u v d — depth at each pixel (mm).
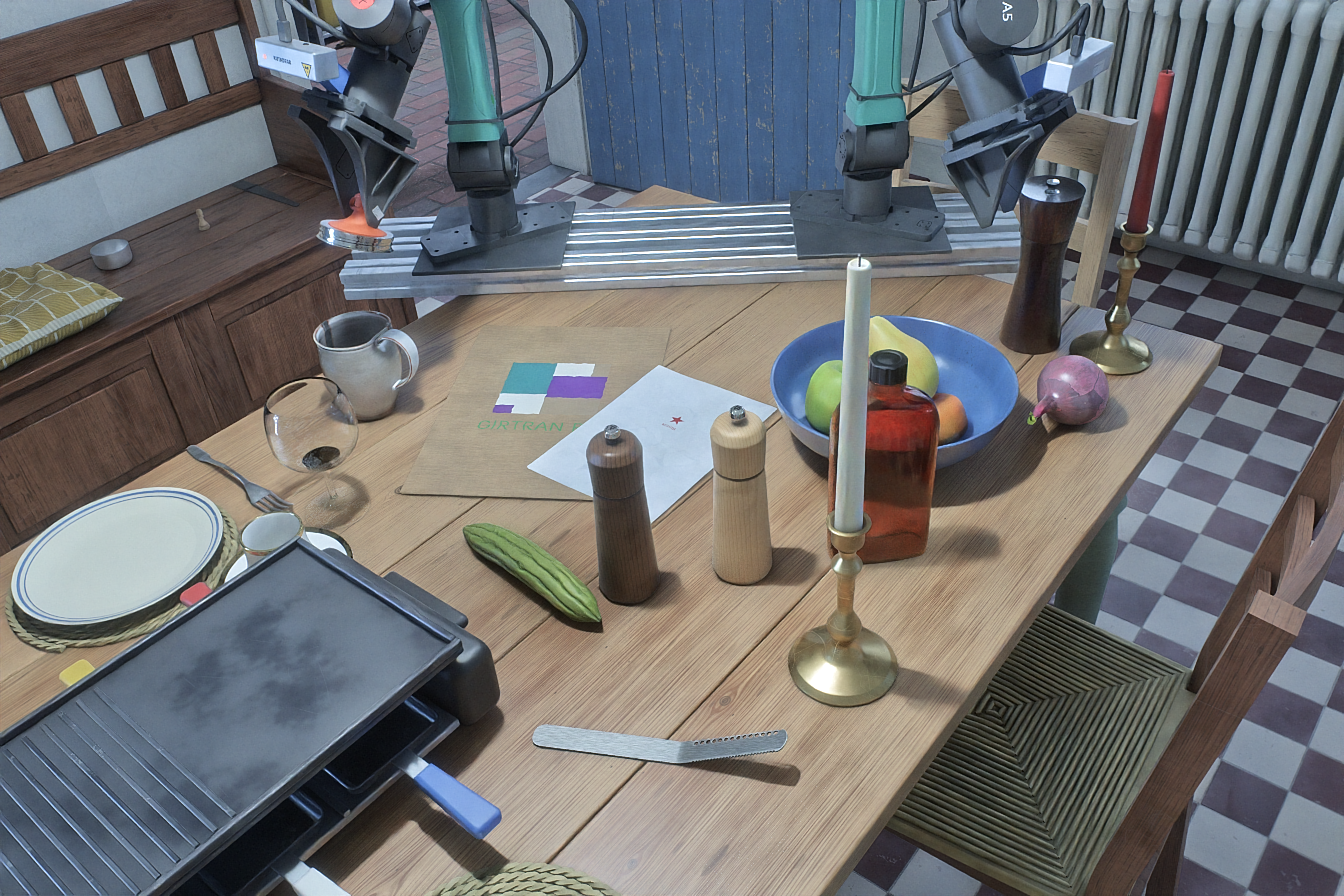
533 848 815
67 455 2117
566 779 862
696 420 1227
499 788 859
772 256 1441
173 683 831
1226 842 1607
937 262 1447
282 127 2584
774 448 1181
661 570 1042
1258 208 2645
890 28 1300
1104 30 2662
